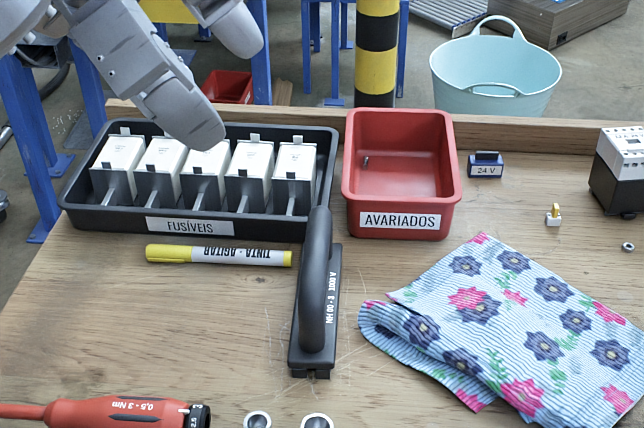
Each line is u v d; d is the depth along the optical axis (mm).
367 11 1292
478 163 806
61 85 2643
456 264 699
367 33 1318
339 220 760
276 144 843
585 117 2442
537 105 2045
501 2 2891
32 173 1847
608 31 2973
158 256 703
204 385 593
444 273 686
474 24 2960
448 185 741
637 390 580
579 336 626
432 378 597
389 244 729
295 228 711
